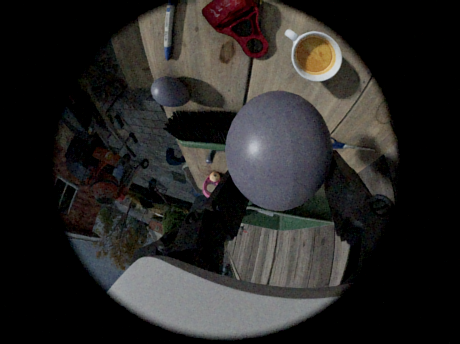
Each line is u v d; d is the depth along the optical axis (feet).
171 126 0.901
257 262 3.787
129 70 2.961
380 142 0.599
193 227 0.177
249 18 0.322
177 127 0.923
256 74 0.597
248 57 0.527
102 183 5.833
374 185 0.848
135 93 3.831
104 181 5.911
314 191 0.166
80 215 10.060
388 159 0.688
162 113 4.544
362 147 0.721
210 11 0.299
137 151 8.323
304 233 1.963
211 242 0.204
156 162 9.144
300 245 1.940
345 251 0.961
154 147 7.160
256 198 0.193
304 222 1.586
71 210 8.687
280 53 0.465
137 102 4.225
